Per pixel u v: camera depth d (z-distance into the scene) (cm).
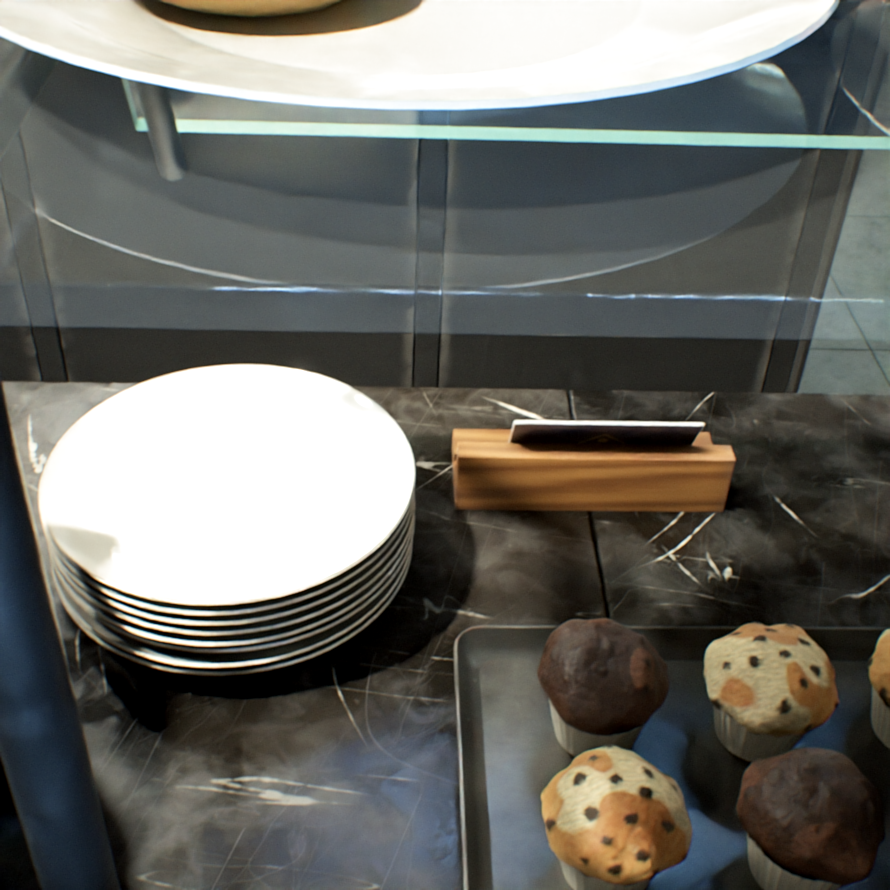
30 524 31.8
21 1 28.1
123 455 68.0
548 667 57.8
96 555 60.7
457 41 29.7
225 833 56.3
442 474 77.3
